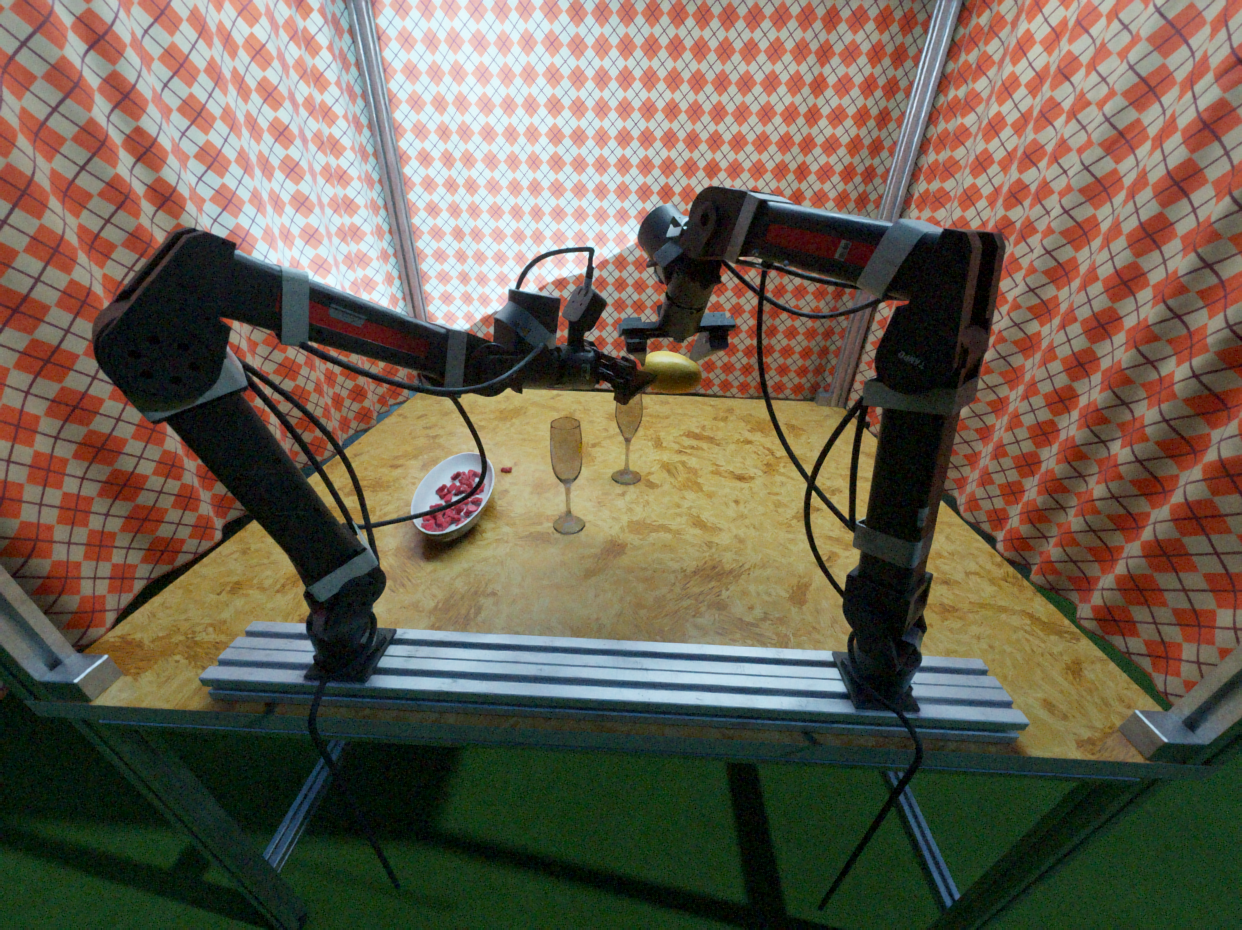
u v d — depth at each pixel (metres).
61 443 0.544
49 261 0.513
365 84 1.037
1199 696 0.469
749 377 1.396
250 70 0.777
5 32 0.481
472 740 0.526
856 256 0.369
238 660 0.506
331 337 0.367
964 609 0.663
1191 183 0.544
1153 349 0.572
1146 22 0.593
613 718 0.494
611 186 1.174
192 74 0.671
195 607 0.618
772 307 1.304
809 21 0.998
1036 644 0.611
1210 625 0.515
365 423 1.130
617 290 1.299
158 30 0.629
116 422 0.589
